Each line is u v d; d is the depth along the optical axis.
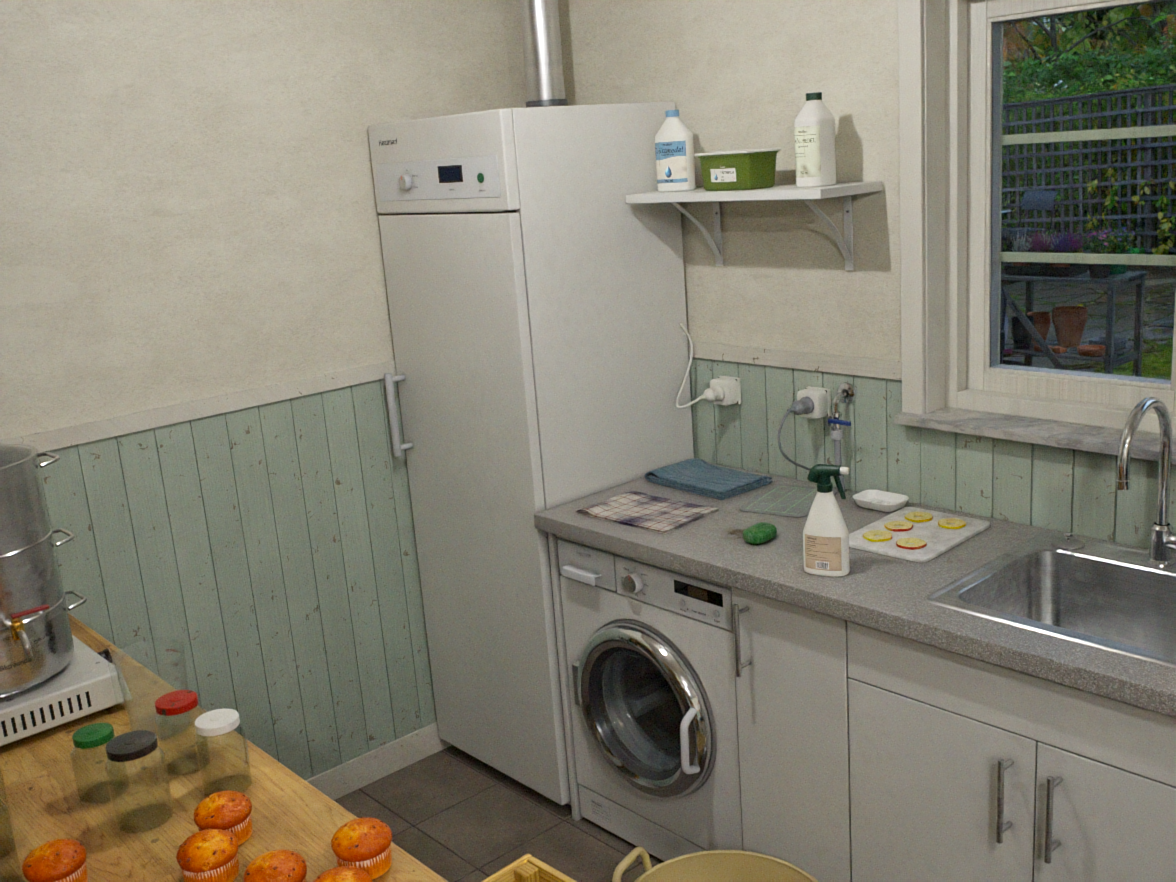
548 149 2.858
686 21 3.057
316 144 3.105
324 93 3.100
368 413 3.323
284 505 3.184
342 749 3.417
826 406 2.963
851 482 2.983
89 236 2.745
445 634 3.462
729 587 2.573
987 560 2.429
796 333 3.013
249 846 1.669
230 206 2.968
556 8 3.129
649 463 3.246
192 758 1.935
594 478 3.112
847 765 2.419
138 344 2.858
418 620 3.539
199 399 2.981
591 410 3.071
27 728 2.017
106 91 2.726
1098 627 2.407
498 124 2.761
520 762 3.309
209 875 1.560
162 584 2.980
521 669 3.200
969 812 2.212
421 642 3.558
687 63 3.086
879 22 2.640
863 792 2.401
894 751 2.317
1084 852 2.045
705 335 3.253
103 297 2.786
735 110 3.001
